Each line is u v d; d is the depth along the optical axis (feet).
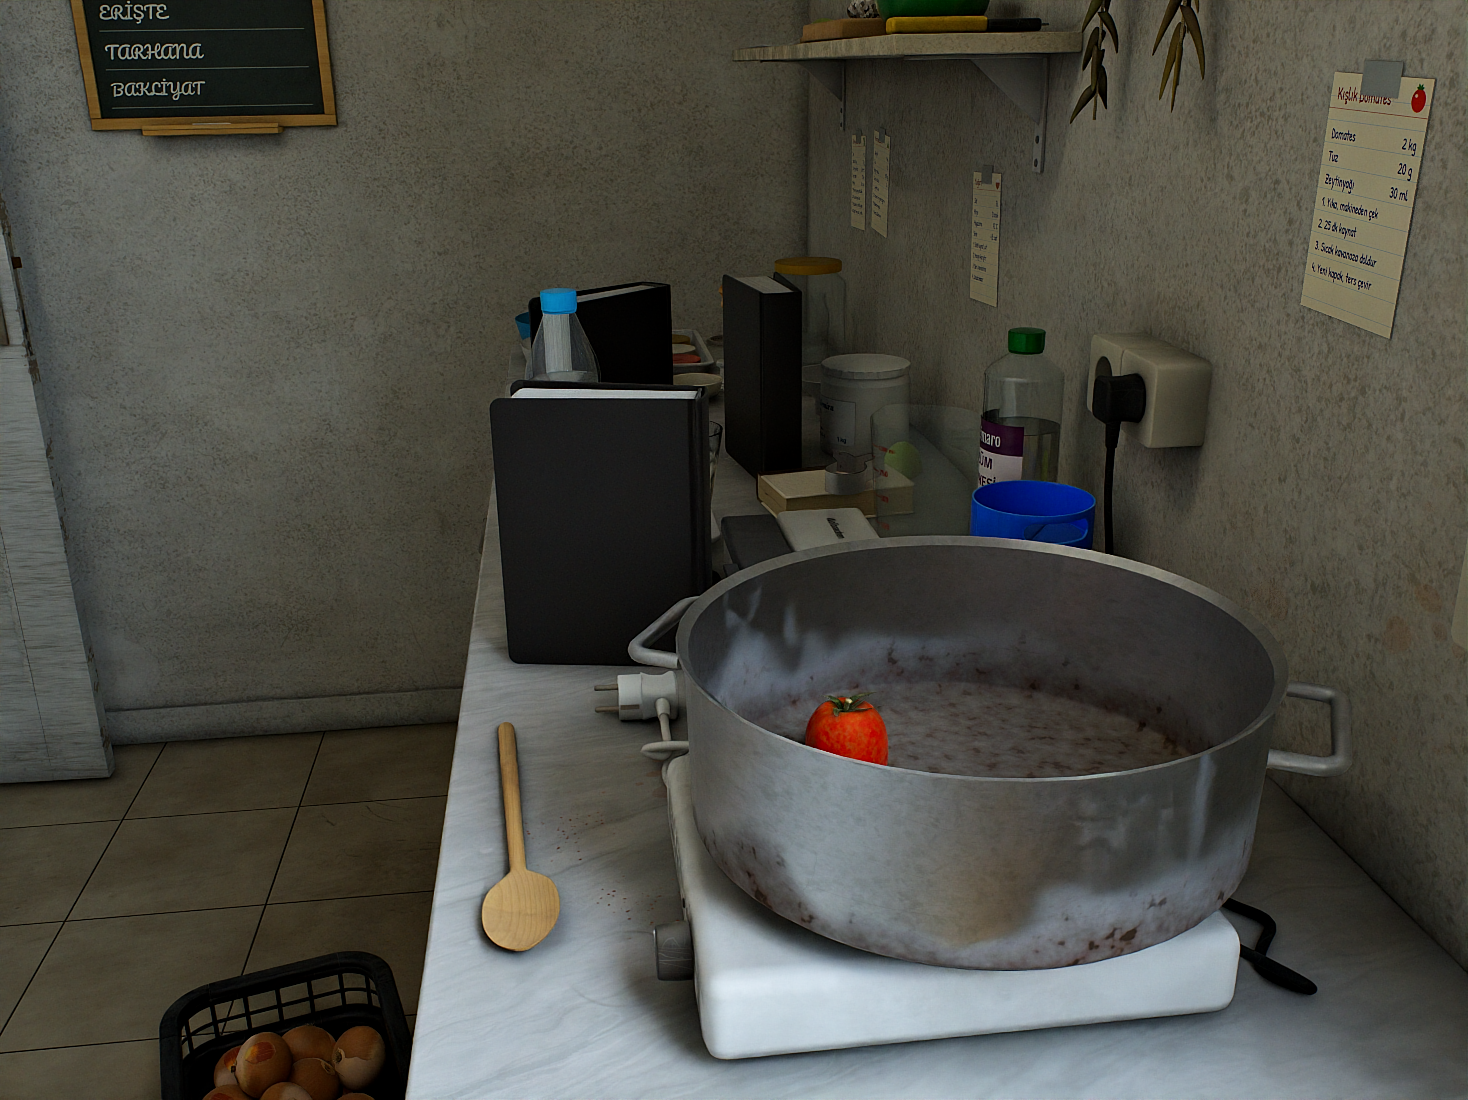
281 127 8.262
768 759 2.196
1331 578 2.938
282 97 8.240
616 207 8.738
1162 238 3.668
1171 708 2.831
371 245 8.630
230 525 9.131
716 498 5.392
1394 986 2.507
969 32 4.229
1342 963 2.572
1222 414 3.387
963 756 2.832
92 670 8.835
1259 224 3.156
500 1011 2.478
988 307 5.208
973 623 3.076
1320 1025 2.409
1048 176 4.493
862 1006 2.278
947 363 5.815
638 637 2.697
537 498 3.739
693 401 3.616
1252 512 3.265
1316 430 2.964
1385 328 2.687
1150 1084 2.277
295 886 7.845
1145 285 3.792
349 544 9.279
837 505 5.084
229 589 9.281
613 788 3.238
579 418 3.650
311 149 8.392
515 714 3.616
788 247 8.963
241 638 9.411
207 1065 6.387
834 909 2.205
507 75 8.387
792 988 2.252
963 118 5.389
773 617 2.931
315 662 9.539
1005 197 4.937
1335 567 2.920
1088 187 4.160
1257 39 3.117
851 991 2.264
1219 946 2.335
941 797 2.048
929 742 2.892
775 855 2.253
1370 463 2.770
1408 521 2.654
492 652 4.003
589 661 3.898
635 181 8.698
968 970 2.286
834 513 4.540
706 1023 2.275
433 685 9.709
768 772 2.206
